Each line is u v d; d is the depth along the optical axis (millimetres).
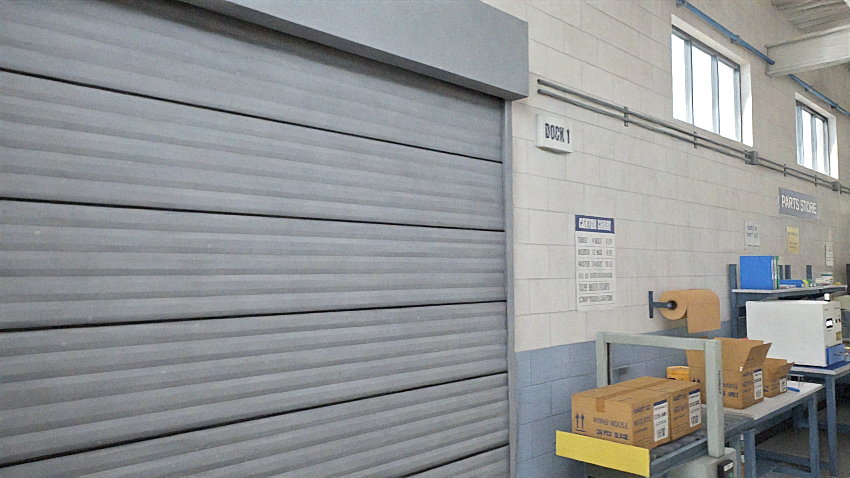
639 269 4618
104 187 2043
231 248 2332
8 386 1826
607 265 4291
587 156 4180
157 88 2184
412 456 2903
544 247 3793
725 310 5721
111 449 2002
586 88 4207
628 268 4504
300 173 2567
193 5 2291
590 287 4127
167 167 2192
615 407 3109
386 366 2820
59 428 1914
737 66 6448
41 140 1923
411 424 2905
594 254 4179
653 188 4830
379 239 2842
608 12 4456
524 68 3385
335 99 2723
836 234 8527
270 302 2435
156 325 2123
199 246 2246
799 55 6608
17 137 1880
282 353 2460
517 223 3616
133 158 2113
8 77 1871
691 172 5332
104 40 2075
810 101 7932
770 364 4738
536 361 3687
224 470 2261
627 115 4564
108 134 2063
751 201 6310
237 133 2386
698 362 4238
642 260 4656
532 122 3761
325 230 2630
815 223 7853
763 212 6543
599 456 3140
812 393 4882
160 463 2105
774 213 6785
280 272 2476
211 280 2273
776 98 6993
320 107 2664
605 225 4295
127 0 2131
